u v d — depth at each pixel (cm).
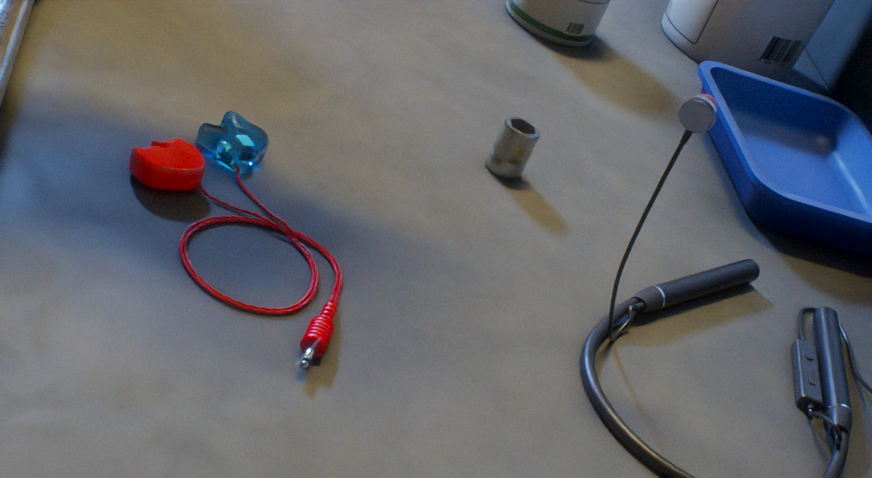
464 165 74.2
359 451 53.2
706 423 63.3
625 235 74.6
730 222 80.5
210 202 62.8
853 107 99.8
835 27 105.5
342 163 69.8
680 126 88.8
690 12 98.3
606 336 66.0
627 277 71.2
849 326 75.7
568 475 56.7
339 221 65.5
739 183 82.6
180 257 58.8
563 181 76.9
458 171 73.5
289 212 64.5
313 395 54.8
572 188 76.7
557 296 67.2
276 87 73.5
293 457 51.6
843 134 92.7
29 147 61.1
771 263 78.3
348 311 60.1
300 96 73.7
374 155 71.6
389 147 72.8
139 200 60.9
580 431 59.4
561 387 61.4
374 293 61.9
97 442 48.6
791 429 65.5
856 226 80.9
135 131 65.2
